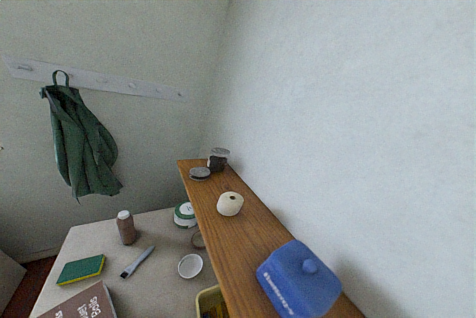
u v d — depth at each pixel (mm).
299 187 386
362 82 266
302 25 362
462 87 183
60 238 1084
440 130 197
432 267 207
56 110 516
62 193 885
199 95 864
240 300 258
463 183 184
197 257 625
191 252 662
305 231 376
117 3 538
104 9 534
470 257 182
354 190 283
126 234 589
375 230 259
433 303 208
